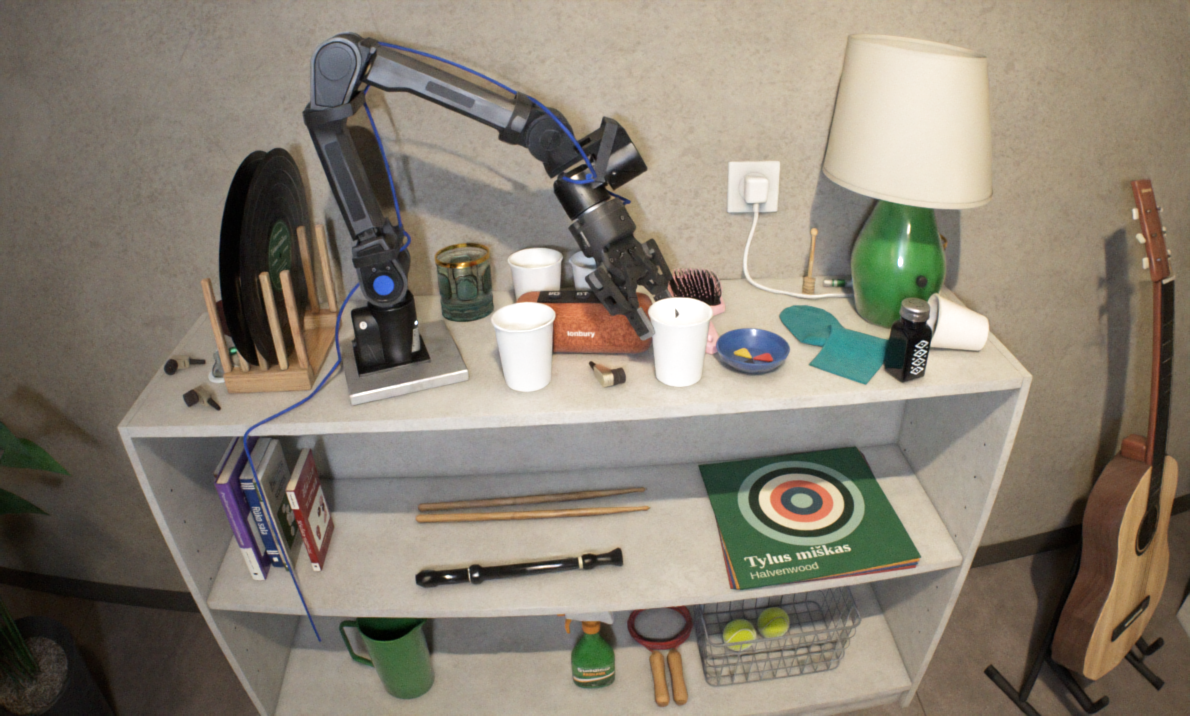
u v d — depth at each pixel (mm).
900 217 1010
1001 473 1033
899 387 943
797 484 1312
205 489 1138
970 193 907
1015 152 1162
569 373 1001
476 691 1349
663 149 1141
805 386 955
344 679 1359
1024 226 1232
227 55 1009
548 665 1409
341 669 1381
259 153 945
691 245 1221
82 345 1226
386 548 1211
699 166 1157
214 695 1374
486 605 1103
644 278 981
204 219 1136
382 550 1207
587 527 1256
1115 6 1019
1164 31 1034
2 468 1361
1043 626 1460
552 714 1302
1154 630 1357
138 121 1039
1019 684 1329
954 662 1420
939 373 969
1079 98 1111
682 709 1303
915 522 1216
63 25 931
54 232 1111
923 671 1275
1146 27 1034
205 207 1126
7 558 1509
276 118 1069
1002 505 1572
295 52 1022
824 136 1141
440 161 1127
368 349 979
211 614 1087
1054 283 1294
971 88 856
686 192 1177
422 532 1248
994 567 1657
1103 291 1310
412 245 1190
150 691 1351
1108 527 1077
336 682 1350
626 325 1004
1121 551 1068
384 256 909
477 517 1266
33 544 1481
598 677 1335
